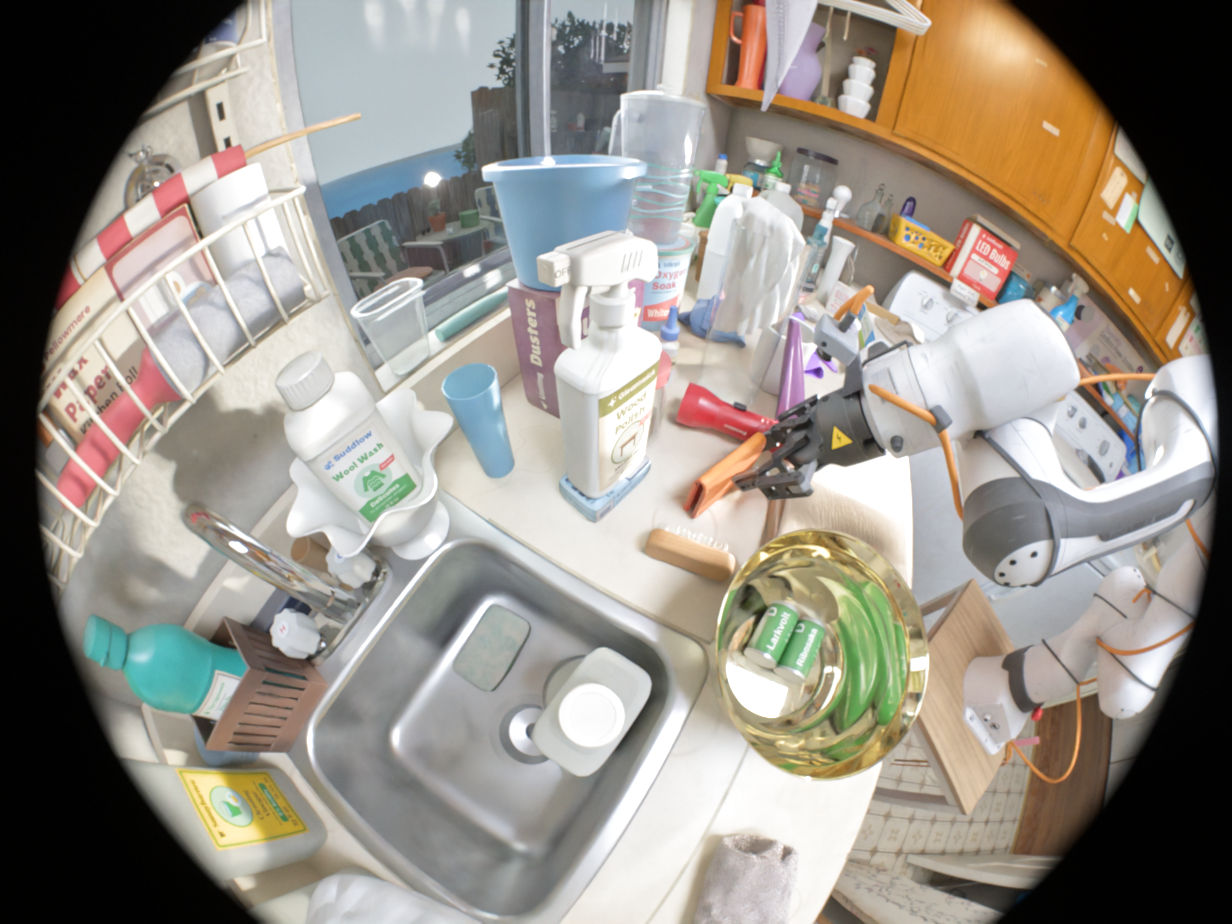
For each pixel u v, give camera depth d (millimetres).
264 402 205
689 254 534
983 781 243
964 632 449
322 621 254
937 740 327
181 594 138
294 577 130
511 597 451
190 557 150
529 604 445
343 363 275
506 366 502
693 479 426
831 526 361
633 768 227
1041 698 215
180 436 131
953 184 586
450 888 130
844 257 724
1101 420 497
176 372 77
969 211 611
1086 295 438
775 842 162
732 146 905
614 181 250
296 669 198
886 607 241
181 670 81
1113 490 80
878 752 150
